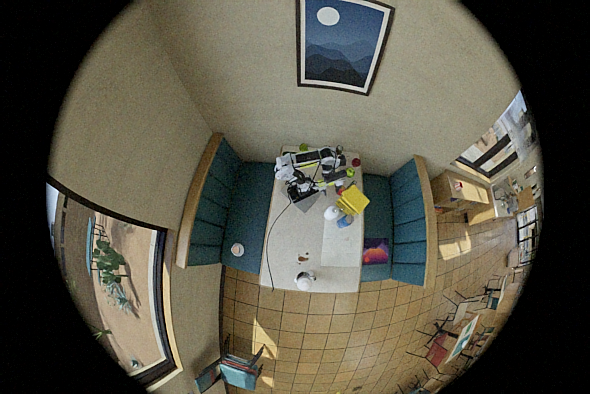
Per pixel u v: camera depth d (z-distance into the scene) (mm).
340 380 720
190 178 937
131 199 419
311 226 986
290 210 1031
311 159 663
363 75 541
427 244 723
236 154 1401
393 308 1215
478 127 404
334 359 965
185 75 551
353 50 425
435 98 477
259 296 1401
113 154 274
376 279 1049
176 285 690
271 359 995
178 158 778
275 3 241
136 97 312
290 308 1341
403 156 1091
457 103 399
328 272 863
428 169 1153
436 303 1067
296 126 1017
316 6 245
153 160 561
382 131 897
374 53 405
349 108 786
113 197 296
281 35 408
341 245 928
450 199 1270
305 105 825
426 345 687
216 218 1133
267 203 1356
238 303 1352
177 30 238
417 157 979
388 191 1364
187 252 758
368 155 1202
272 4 245
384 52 386
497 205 705
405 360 661
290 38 423
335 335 1153
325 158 654
